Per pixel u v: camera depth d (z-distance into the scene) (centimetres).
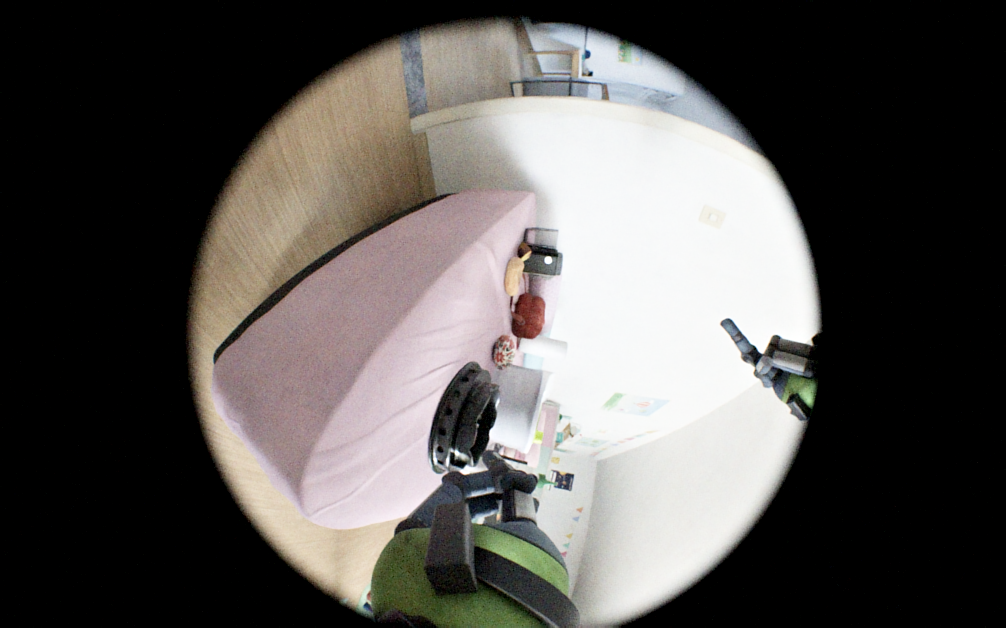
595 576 177.9
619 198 59.3
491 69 81.1
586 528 293.0
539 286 78.4
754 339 71.2
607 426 217.4
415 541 5.5
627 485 239.7
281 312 17.9
